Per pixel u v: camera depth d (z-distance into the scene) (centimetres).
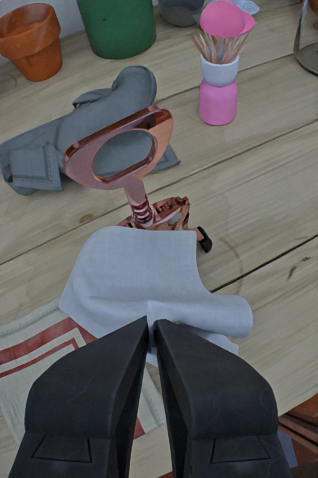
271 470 5.4
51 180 28.2
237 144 33.4
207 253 28.5
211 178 31.9
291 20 43.2
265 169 31.7
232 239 28.8
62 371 7.4
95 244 18.6
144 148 33.5
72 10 44.5
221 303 14.4
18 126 38.3
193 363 8.2
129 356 8.8
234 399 6.4
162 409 22.3
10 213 32.7
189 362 8.3
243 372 7.5
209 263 28.1
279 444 6.0
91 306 16.1
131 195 15.7
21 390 23.8
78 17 45.9
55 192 33.2
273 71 38.1
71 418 6.1
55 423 6.1
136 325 12.0
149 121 12.4
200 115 35.2
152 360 15.5
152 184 32.3
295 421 55.1
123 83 29.7
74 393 6.5
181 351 9.2
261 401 6.4
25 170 27.7
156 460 21.6
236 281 27.1
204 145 33.8
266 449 5.9
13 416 22.5
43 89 41.3
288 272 26.9
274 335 24.8
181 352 9.1
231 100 31.7
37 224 31.7
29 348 25.7
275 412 6.3
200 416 6.2
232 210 30.1
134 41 39.6
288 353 24.0
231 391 6.6
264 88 36.8
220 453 5.8
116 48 40.0
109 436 6.1
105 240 18.4
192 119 35.6
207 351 9.1
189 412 6.4
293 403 22.3
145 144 33.6
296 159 31.9
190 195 31.3
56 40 38.2
